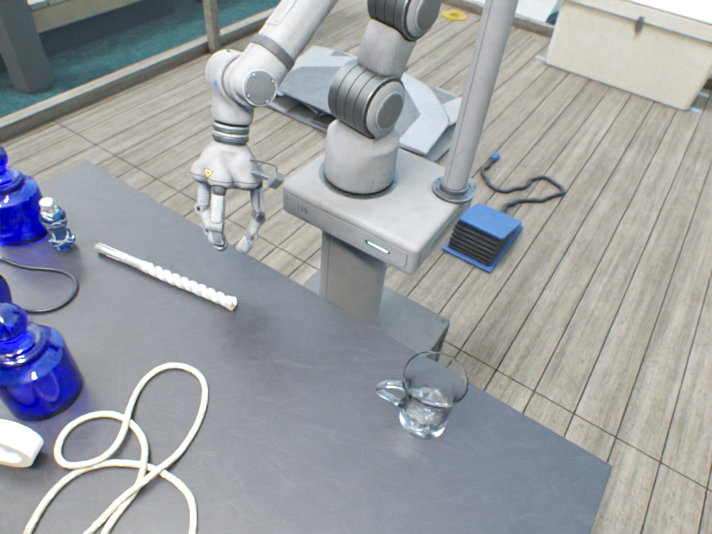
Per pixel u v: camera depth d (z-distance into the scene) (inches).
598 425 71.51
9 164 98.65
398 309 67.01
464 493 31.65
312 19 30.99
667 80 134.80
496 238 86.62
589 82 143.75
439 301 84.43
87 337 36.89
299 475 31.53
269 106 119.93
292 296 41.06
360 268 50.38
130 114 113.67
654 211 105.92
